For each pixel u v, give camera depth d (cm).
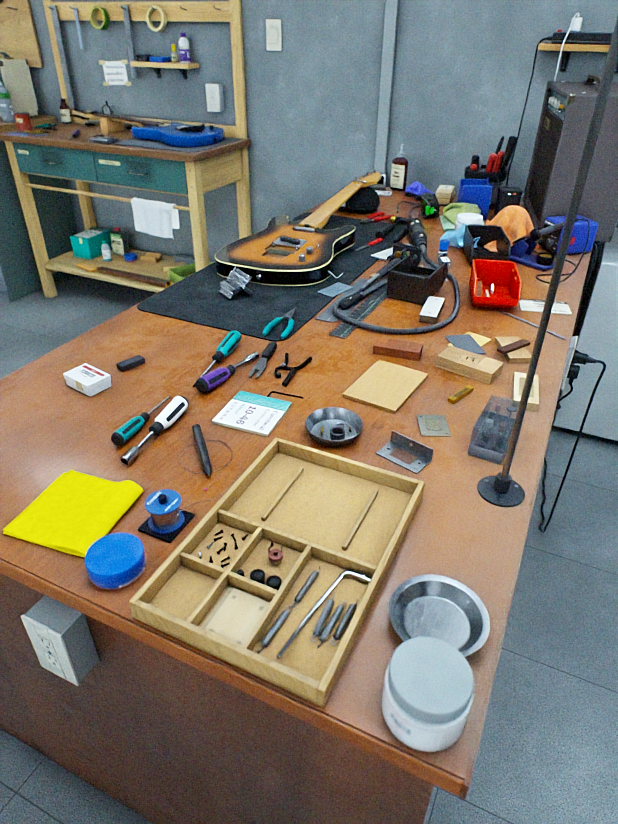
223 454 95.7
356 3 235.9
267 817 88.5
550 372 119.3
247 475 86.9
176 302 146.5
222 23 263.1
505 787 123.7
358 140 262.9
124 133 293.7
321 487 88.2
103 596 71.8
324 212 186.4
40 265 329.0
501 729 133.9
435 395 111.5
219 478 90.6
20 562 76.2
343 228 177.4
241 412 104.9
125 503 84.0
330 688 61.0
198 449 94.7
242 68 267.3
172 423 101.3
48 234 345.4
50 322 312.1
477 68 228.9
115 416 104.6
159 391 111.8
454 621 68.8
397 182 245.4
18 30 309.3
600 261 201.0
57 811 119.2
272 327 133.8
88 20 291.0
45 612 79.6
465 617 69.3
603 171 176.3
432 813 119.5
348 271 166.0
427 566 76.3
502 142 221.0
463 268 169.7
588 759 128.6
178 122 288.3
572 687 142.6
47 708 109.5
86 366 114.1
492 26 220.0
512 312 144.0
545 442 99.3
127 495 84.8
